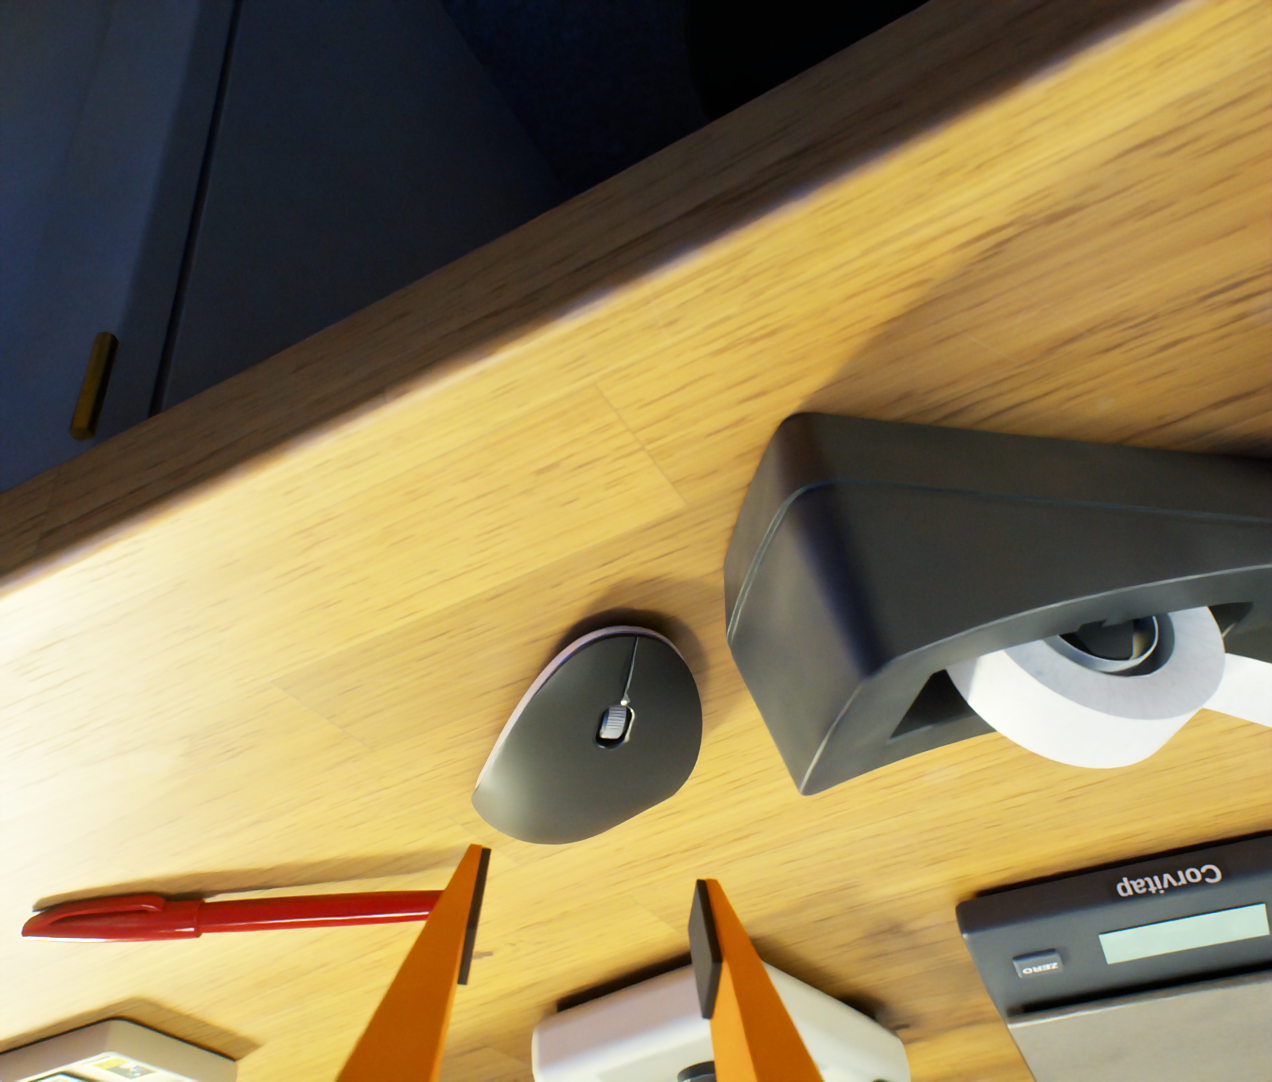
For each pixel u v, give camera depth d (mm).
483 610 302
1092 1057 524
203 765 345
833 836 418
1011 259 232
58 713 318
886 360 249
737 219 222
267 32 581
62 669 304
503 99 912
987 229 226
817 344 244
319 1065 543
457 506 271
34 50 637
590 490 271
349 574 286
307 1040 518
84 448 363
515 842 400
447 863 407
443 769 360
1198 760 396
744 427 260
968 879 455
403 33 759
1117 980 479
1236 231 233
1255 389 266
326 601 293
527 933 458
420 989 187
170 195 454
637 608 307
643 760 326
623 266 231
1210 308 247
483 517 275
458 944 203
